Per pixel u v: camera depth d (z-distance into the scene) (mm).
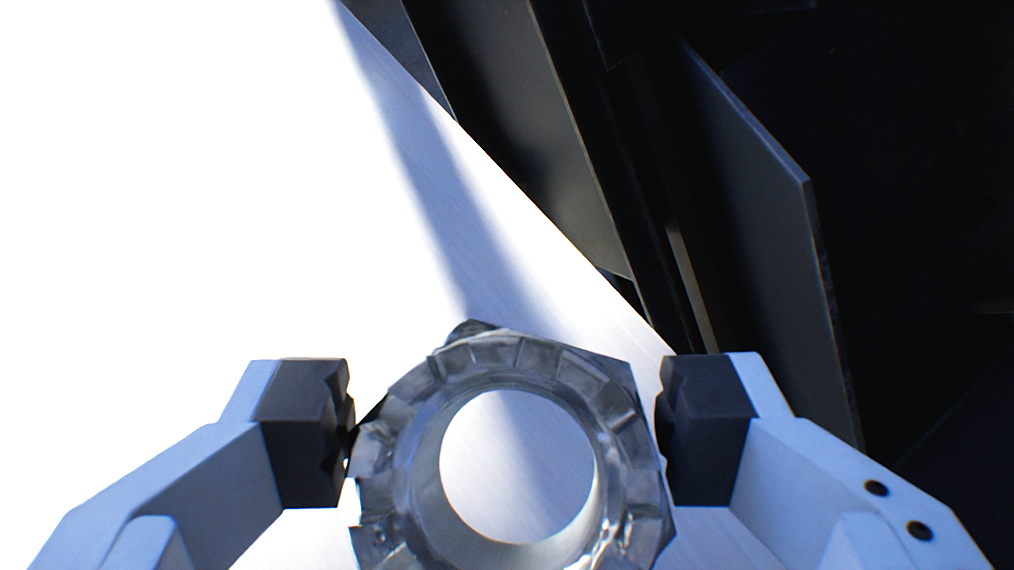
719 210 671
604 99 558
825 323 321
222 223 235
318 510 191
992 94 780
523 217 236
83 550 70
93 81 265
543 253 229
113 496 76
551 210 781
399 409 102
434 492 114
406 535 100
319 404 92
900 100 764
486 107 766
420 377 92
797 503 85
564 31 524
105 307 220
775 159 307
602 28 518
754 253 505
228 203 238
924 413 850
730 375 97
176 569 73
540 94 643
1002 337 895
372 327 217
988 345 894
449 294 222
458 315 219
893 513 73
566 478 195
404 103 259
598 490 103
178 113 257
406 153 248
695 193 649
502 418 203
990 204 810
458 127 254
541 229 233
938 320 931
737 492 95
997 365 865
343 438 105
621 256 699
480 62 711
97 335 216
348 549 187
